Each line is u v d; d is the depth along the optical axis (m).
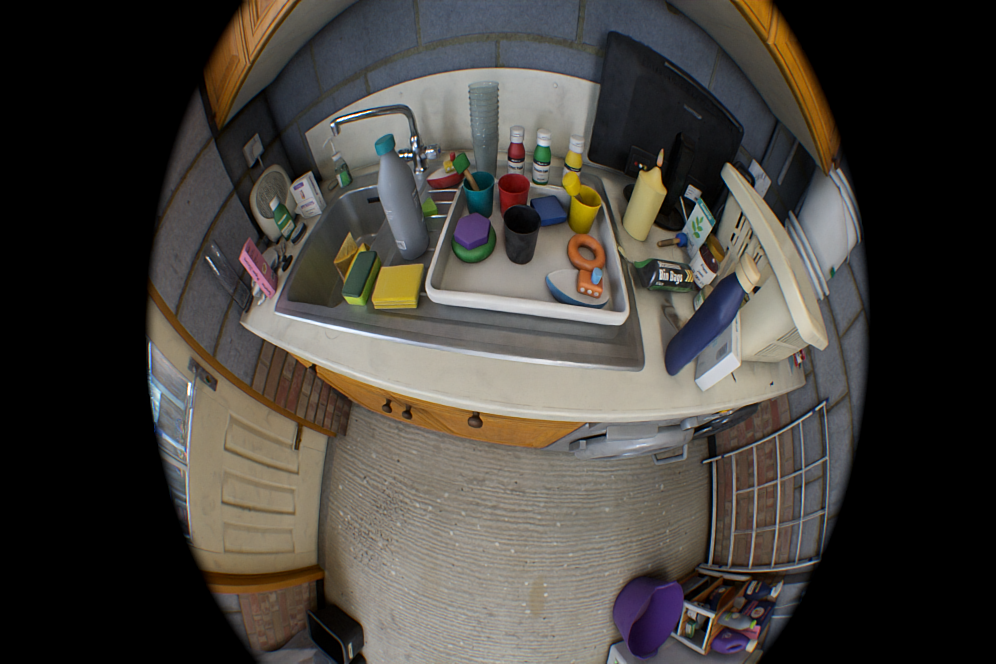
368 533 0.812
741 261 0.149
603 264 0.378
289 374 0.623
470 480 1.009
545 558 0.833
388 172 0.272
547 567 0.810
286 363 0.606
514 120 0.519
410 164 0.574
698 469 0.940
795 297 0.104
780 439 0.356
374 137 0.537
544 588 0.755
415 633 0.571
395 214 0.318
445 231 0.375
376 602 0.618
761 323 0.211
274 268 0.421
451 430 0.866
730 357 0.213
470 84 0.443
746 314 0.258
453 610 0.681
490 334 0.334
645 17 0.211
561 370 0.314
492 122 0.528
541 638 0.606
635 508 0.908
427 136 0.560
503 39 0.351
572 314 0.313
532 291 0.369
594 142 0.443
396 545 0.813
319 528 0.735
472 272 0.384
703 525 0.755
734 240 0.357
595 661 0.475
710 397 0.283
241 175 0.248
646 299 0.372
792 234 0.221
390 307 0.350
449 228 0.390
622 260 0.407
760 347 0.230
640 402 0.290
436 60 0.389
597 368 0.314
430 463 1.033
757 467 0.485
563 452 1.074
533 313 0.323
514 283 0.375
